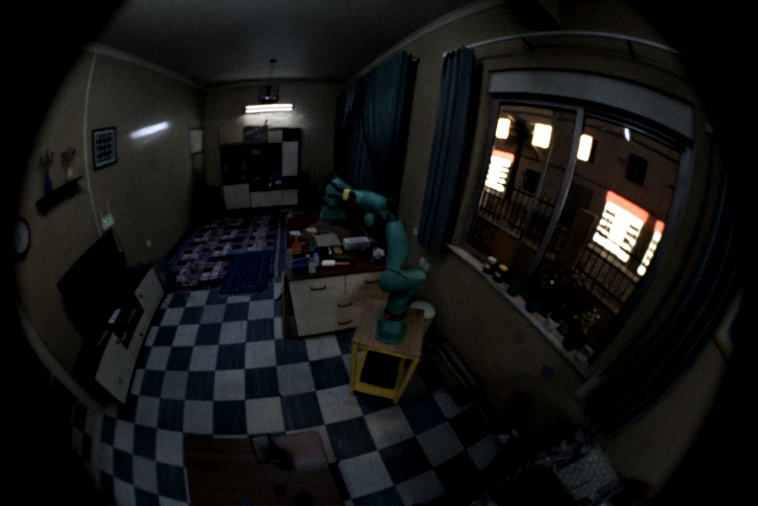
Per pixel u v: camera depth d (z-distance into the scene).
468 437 1.191
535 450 0.617
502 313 1.292
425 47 1.482
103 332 0.656
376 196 1.101
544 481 0.407
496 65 0.915
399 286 1.001
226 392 1.226
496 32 0.764
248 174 4.108
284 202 4.779
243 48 1.540
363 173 3.292
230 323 1.832
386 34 1.582
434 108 1.641
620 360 0.497
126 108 0.772
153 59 0.711
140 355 1.091
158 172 1.938
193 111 2.585
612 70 0.271
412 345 1.116
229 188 4.056
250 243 3.236
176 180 2.564
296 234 1.633
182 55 1.034
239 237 3.366
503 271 1.285
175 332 1.503
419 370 1.748
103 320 0.744
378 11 1.094
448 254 1.800
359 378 1.479
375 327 1.201
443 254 1.864
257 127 3.636
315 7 0.974
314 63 2.605
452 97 1.155
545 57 0.582
